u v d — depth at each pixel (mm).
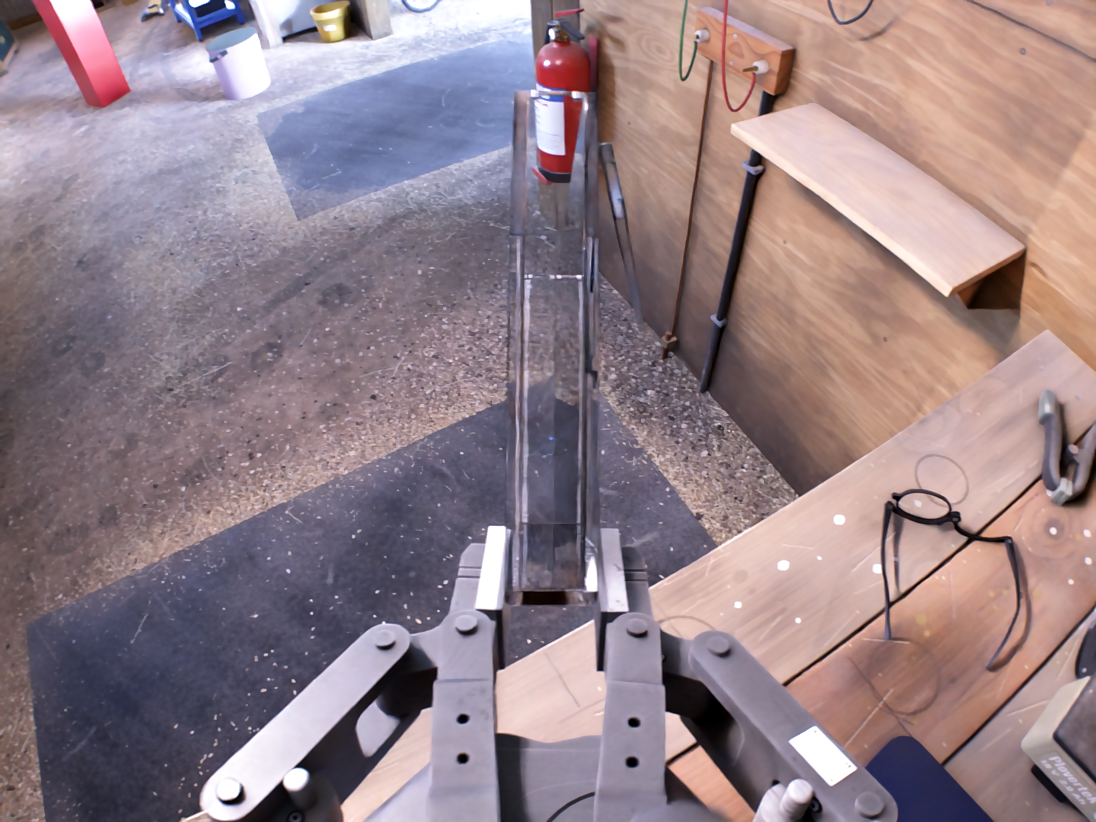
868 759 462
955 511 559
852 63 899
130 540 1590
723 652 134
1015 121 700
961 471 621
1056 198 698
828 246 1147
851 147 914
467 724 113
